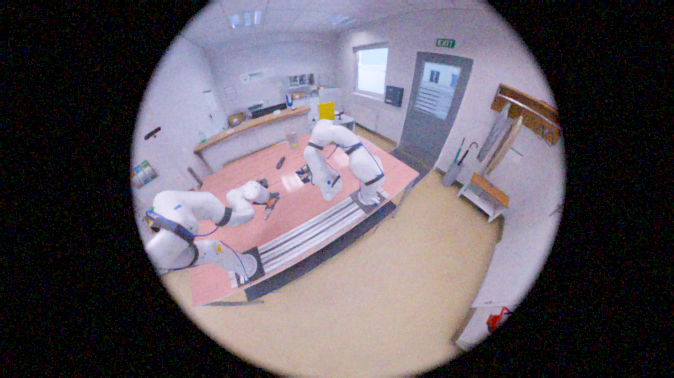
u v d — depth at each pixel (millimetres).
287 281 865
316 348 547
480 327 359
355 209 774
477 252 1075
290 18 1399
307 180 768
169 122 589
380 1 1012
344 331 685
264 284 811
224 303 434
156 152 515
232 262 355
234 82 2173
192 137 968
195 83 1073
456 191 1855
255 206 805
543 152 634
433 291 883
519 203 1022
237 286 394
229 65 1873
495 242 1093
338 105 3893
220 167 1332
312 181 726
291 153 1295
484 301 559
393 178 1013
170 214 121
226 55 1694
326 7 1206
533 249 438
